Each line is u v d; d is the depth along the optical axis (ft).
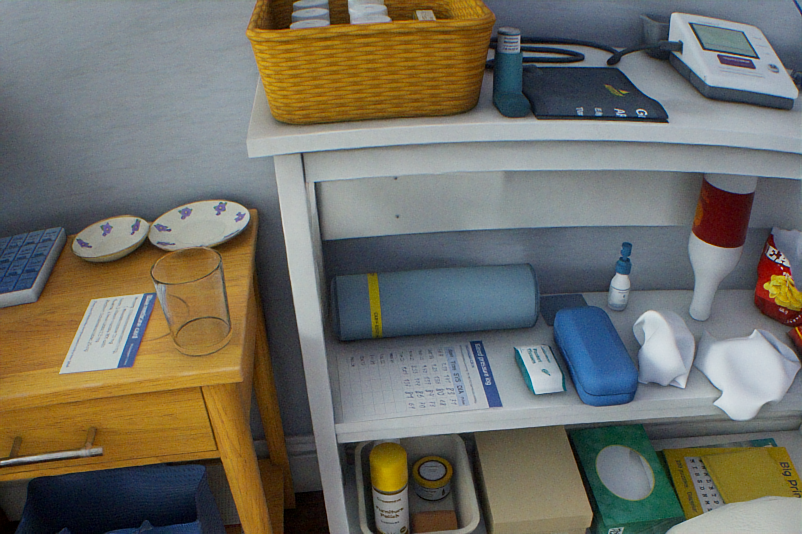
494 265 3.587
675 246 3.866
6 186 3.185
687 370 3.431
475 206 3.456
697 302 3.717
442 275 3.513
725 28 2.561
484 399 3.400
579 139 2.345
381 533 4.141
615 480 4.371
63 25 2.636
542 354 3.466
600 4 2.839
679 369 3.393
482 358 3.585
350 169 2.450
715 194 3.193
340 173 2.458
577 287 4.031
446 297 3.492
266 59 2.097
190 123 3.122
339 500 3.680
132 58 2.834
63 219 3.382
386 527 4.078
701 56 2.474
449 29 2.043
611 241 3.822
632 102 2.351
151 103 3.017
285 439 4.632
